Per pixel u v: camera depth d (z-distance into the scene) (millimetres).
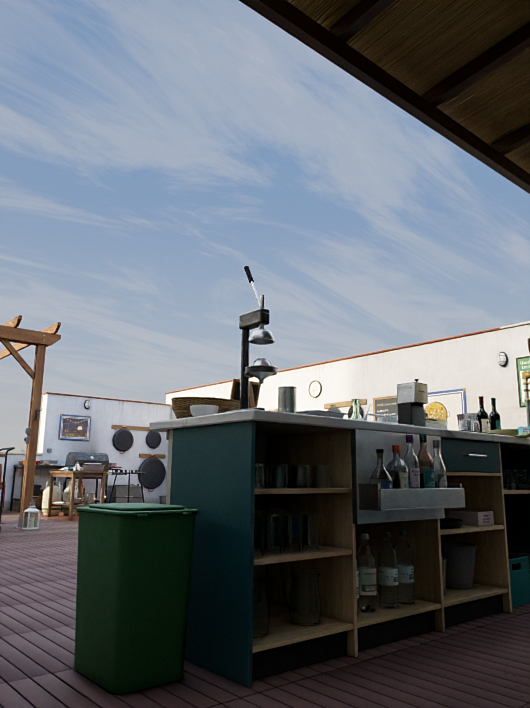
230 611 2037
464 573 3020
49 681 1959
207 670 2086
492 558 3139
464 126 2964
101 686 1911
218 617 2083
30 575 4014
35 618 2818
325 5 2219
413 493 2410
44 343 8022
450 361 8109
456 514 3127
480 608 2922
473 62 2522
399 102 2539
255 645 1978
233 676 1977
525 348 7313
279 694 1862
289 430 2509
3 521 8589
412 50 2459
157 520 1991
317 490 2260
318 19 2280
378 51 2457
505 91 2733
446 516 3382
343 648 2274
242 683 1938
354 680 1998
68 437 11948
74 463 11161
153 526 1979
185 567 2040
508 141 3034
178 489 2398
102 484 9268
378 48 2441
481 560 3184
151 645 1924
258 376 2382
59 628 2636
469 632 2637
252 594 1983
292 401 2255
